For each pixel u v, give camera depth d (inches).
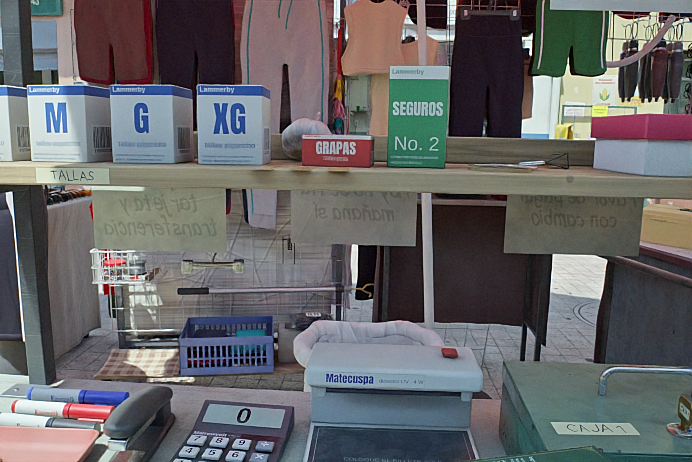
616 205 25.20
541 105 263.75
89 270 111.75
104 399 26.03
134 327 94.24
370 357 23.09
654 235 69.69
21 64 25.36
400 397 24.10
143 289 93.33
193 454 21.21
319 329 62.88
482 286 92.26
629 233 25.37
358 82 420.65
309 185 18.85
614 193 18.21
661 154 18.73
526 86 94.15
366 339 64.20
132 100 20.69
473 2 90.44
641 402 20.08
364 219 26.09
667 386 21.39
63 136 21.09
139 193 26.60
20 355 62.59
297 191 26.08
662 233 68.74
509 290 92.15
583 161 24.59
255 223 86.63
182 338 82.38
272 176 18.88
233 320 92.73
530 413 19.28
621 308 71.89
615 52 257.39
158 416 23.87
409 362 22.63
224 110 20.52
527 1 91.83
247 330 90.86
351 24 83.97
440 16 92.51
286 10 82.19
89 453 21.80
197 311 95.03
